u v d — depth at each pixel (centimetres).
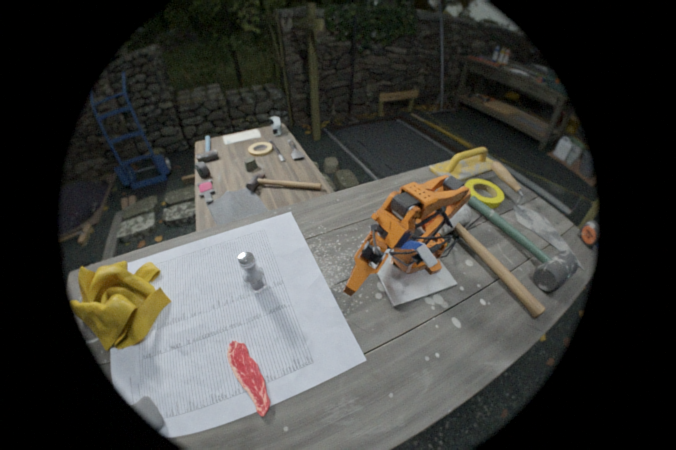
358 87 327.3
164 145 271.2
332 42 282.3
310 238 62.6
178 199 201.5
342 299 50.3
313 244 61.1
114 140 193.6
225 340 44.0
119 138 195.6
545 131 283.2
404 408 35.7
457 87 401.0
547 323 43.8
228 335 44.7
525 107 412.9
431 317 47.0
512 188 69.8
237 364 40.0
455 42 340.8
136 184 226.6
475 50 361.8
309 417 35.1
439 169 82.8
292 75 283.8
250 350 42.7
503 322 45.1
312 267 56.0
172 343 43.1
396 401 36.5
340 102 332.3
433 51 337.2
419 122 333.8
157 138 264.0
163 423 31.7
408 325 45.9
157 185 231.7
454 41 340.2
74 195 196.0
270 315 47.7
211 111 276.9
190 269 55.8
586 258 54.9
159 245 61.3
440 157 271.6
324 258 57.9
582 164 238.3
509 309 47.1
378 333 45.0
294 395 37.5
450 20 311.9
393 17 279.3
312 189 104.4
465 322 45.8
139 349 41.6
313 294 51.0
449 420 96.1
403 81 350.4
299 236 63.1
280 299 50.3
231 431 33.2
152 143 268.3
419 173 83.9
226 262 57.3
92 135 227.0
